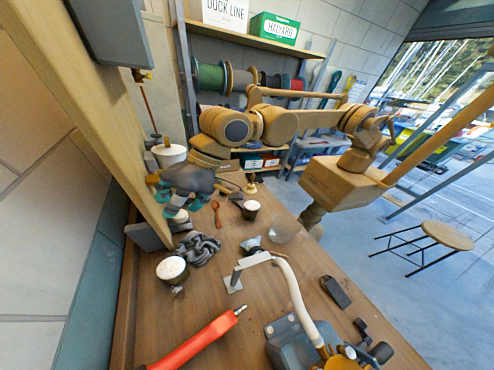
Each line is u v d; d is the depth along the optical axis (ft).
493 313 4.293
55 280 0.870
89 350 0.963
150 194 1.454
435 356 3.408
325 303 1.683
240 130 0.825
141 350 1.247
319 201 3.131
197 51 4.323
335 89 6.860
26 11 0.476
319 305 1.660
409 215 7.436
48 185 0.991
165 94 2.147
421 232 6.577
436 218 7.518
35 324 0.721
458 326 3.931
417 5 5.458
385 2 5.044
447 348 3.547
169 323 1.397
